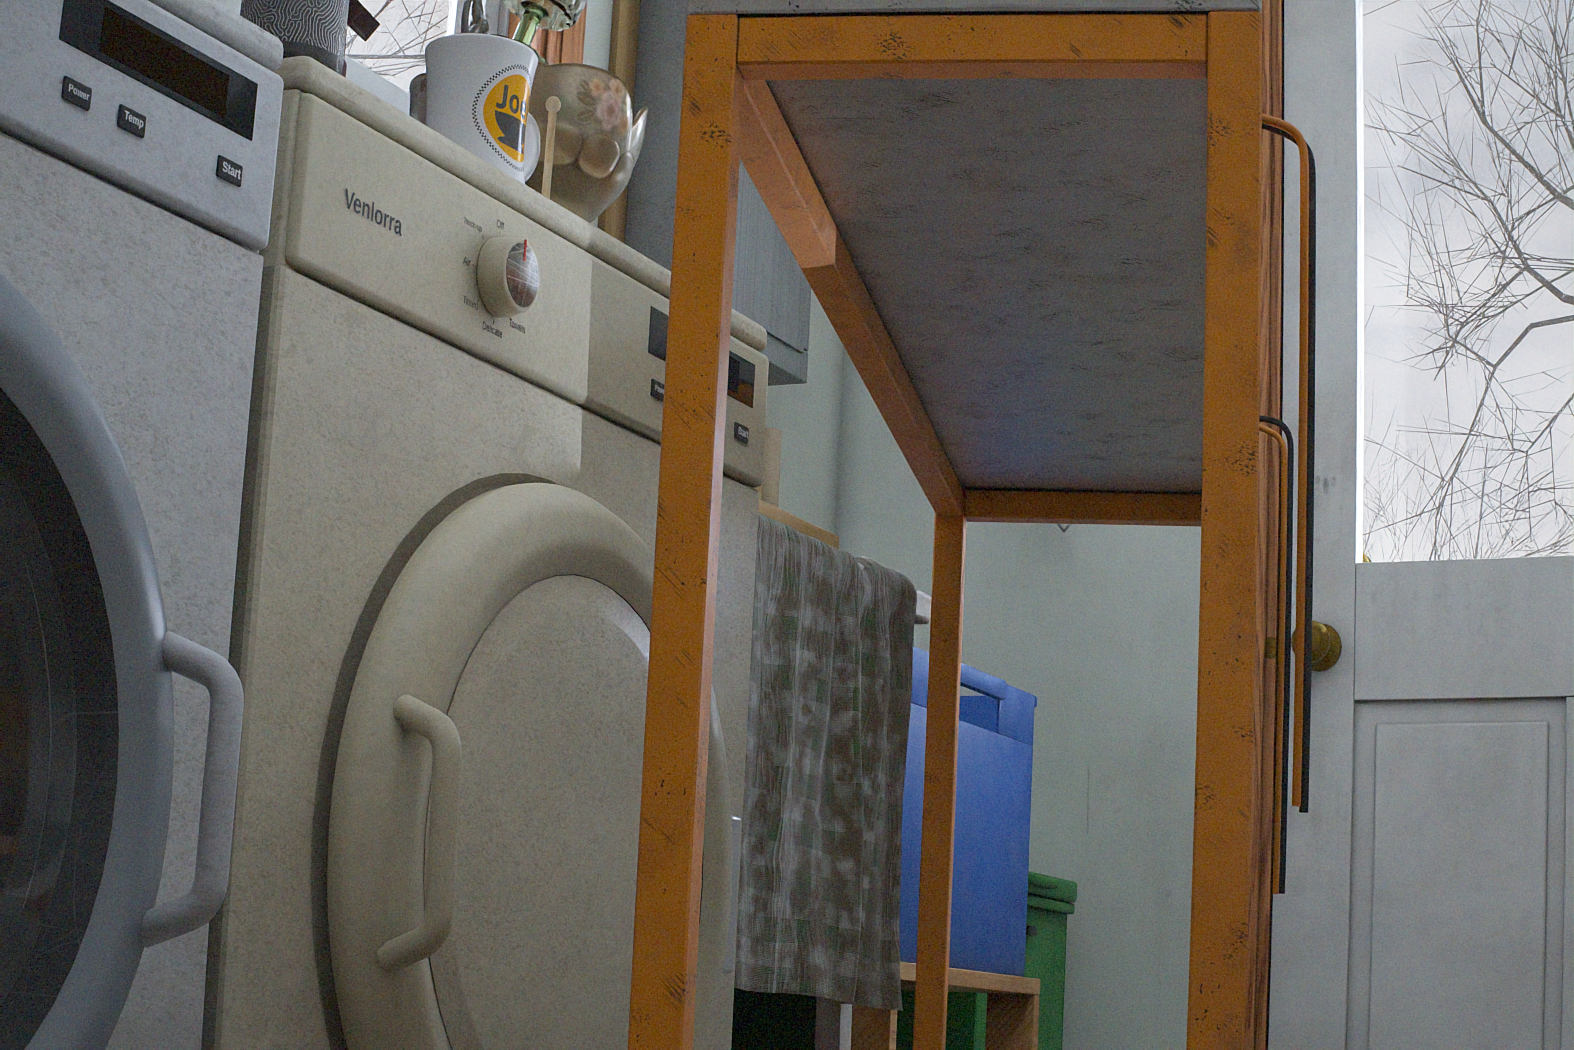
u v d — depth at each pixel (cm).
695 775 143.7
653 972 142.0
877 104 164.7
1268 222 371.4
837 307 199.4
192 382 155.7
